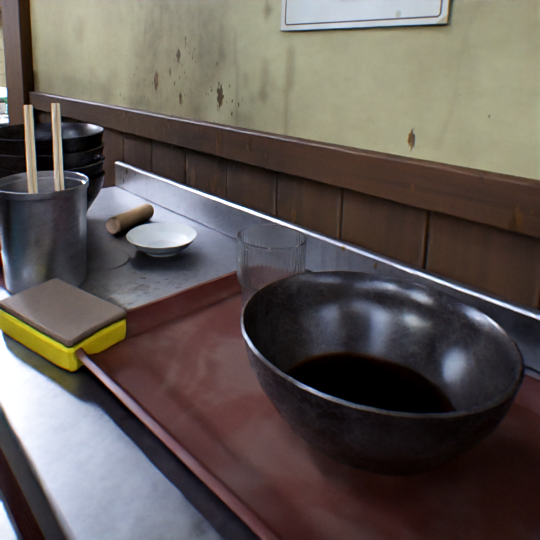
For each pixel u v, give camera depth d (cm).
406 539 27.7
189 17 79.3
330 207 60.8
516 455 33.5
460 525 28.6
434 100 49.3
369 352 40.9
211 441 34.6
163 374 41.8
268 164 65.9
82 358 41.2
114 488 31.4
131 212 77.6
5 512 70.2
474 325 36.4
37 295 49.4
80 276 58.3
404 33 51.0
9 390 40.4
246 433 35.4
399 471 29.3
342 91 57.8
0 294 56.4
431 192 48.5
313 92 61.1
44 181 62.6
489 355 34.5
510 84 43.8
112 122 99.7
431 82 49.3
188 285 58.7
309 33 60.7
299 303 41.9
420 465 28.5
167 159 88.6
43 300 48.4
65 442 35.1
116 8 97.6
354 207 58.0
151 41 88.8
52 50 125.5
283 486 31.1
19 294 49.6
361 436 27.2
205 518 29.4
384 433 26.6
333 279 42.8
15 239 54.2
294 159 62.2
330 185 60.4
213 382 40.8
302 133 63.2
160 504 30.3
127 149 99.8
